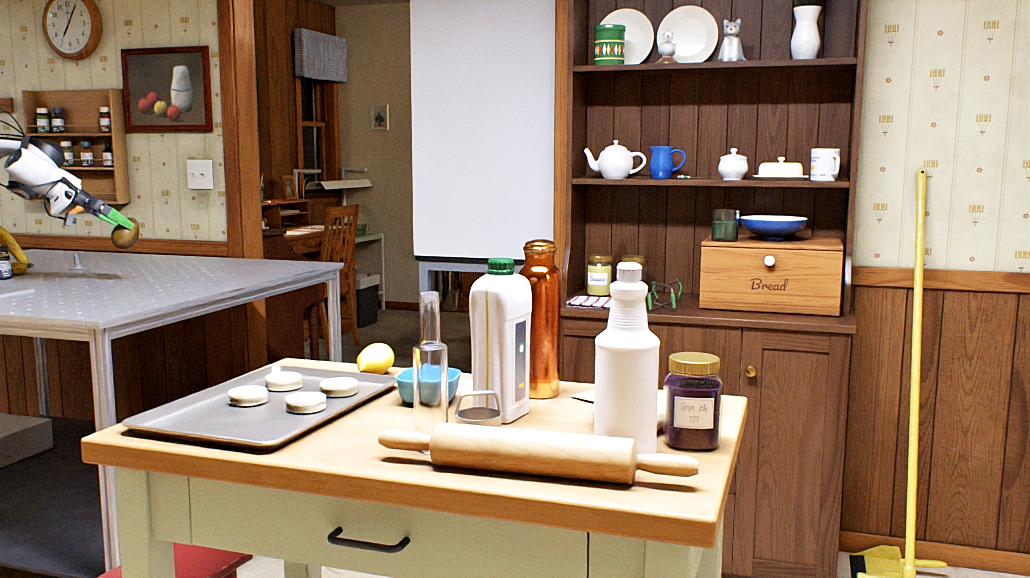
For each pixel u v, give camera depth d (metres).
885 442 2.825
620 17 2.856
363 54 7.120
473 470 1.154
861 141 2.721
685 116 2.844
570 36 2.739
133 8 3.479
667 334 2.556
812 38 2.558
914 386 2.557
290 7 6.534
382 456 1.207
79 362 3.822
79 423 3.504
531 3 3.166
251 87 3.465
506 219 3.310
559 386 1.514
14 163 2.406
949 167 2.655
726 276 2.591
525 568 1.125
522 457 1.116
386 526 1.181
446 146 3.338
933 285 2.704
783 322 2.438
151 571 1.317
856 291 2.787
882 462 2.836
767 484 2.535
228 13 3.331
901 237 2.724
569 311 2.627
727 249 2.579
